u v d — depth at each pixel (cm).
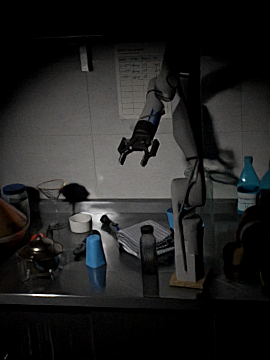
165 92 224.6
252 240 219.7
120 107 255.1
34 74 257.2
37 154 268.9
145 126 220.3
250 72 241.9
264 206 255.3
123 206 266.1
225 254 215.0
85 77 254.0
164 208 263.1
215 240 235.9
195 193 195.2
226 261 215.5
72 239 245.5
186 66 198.6
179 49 197.4
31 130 265.7
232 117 249.0
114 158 263.4
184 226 198.9
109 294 204.5
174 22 240.6
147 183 264.6
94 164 266.0
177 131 197.7
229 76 243.8
